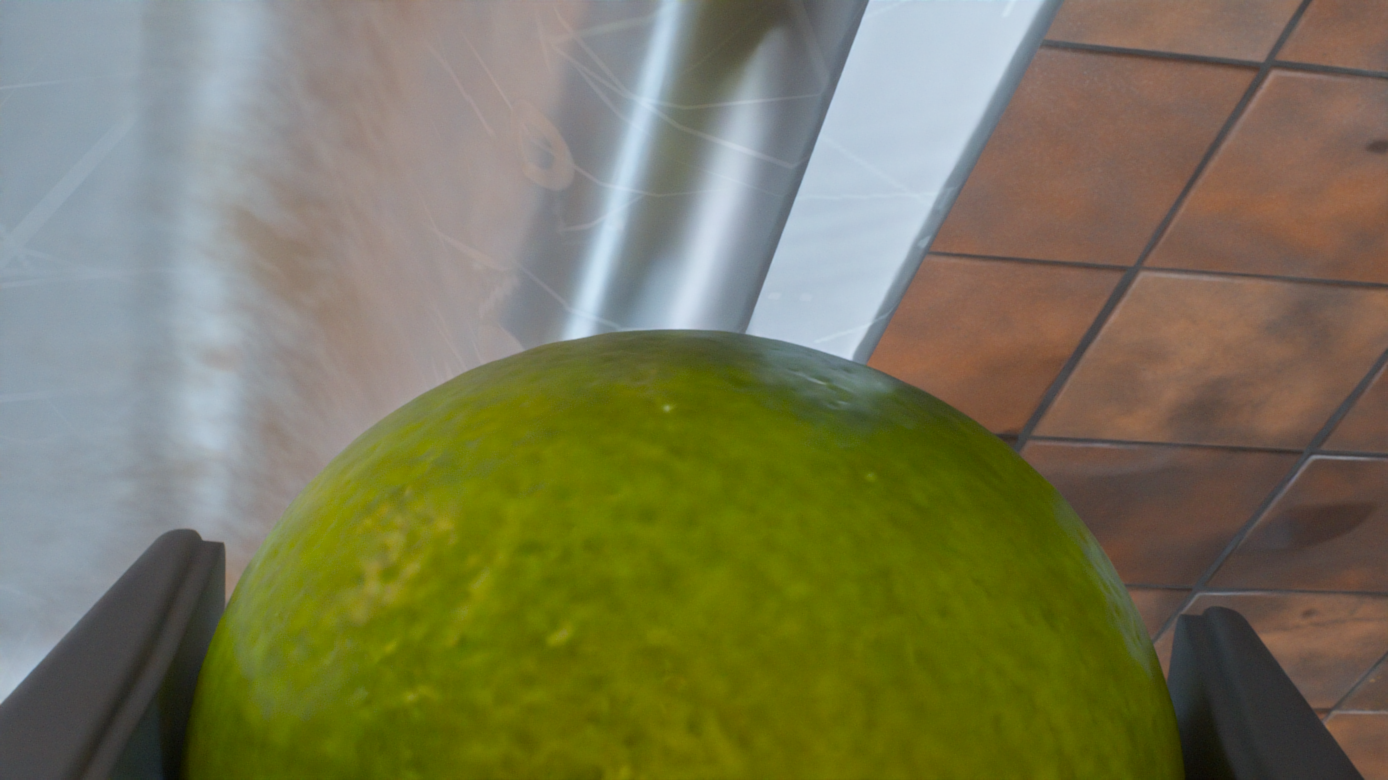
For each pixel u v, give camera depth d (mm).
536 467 112
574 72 134
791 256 184
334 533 115
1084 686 112
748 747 105
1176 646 133
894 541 110
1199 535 2068
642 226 141
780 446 112
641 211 140
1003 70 169
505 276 150
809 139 136
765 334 192
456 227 154
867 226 182
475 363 158
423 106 152
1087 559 119
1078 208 1692
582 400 114
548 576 108
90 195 171
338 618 111
